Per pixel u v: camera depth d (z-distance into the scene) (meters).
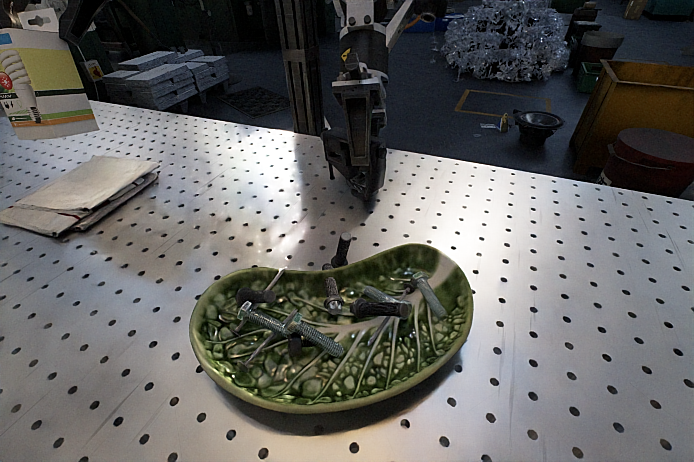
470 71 3.337
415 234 0.339
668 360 0.226
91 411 0.212
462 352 0.237
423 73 3.393
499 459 0.185
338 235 0.342
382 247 0.326
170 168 0.468
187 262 0.318
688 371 0.219
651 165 1.172
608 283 0.281
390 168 0.448
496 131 2.220
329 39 5.064
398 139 2.166
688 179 1.164
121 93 2.400
